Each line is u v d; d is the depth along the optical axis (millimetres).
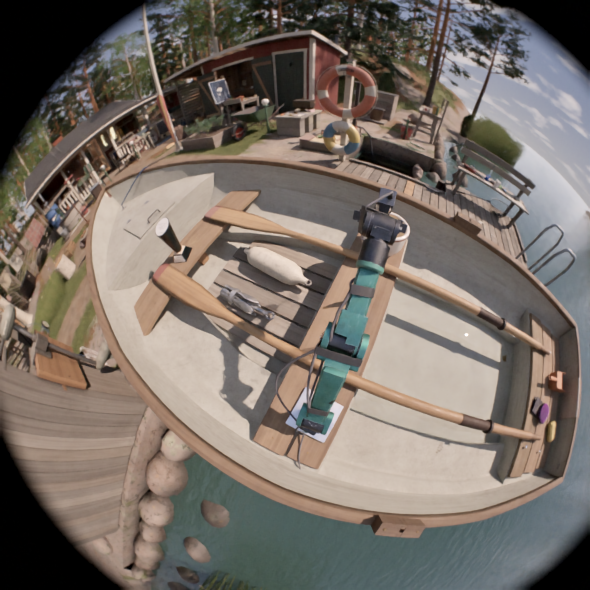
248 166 1049
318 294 1024
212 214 1016
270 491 381
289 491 401
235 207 1074
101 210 795
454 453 629
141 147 4038
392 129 3566
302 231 1131
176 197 959
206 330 853
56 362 333
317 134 2779
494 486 447
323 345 390
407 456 642
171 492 869
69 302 1305
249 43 1702
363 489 507
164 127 4024
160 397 500
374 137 3056
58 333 1072
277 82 3064
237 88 4197
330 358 386
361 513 358
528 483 356
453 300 808
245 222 974
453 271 1049
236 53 2092
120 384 876
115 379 866
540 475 365
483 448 619
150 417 989
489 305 969
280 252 1134
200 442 421
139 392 443
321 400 420
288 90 3272
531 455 461
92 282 556
